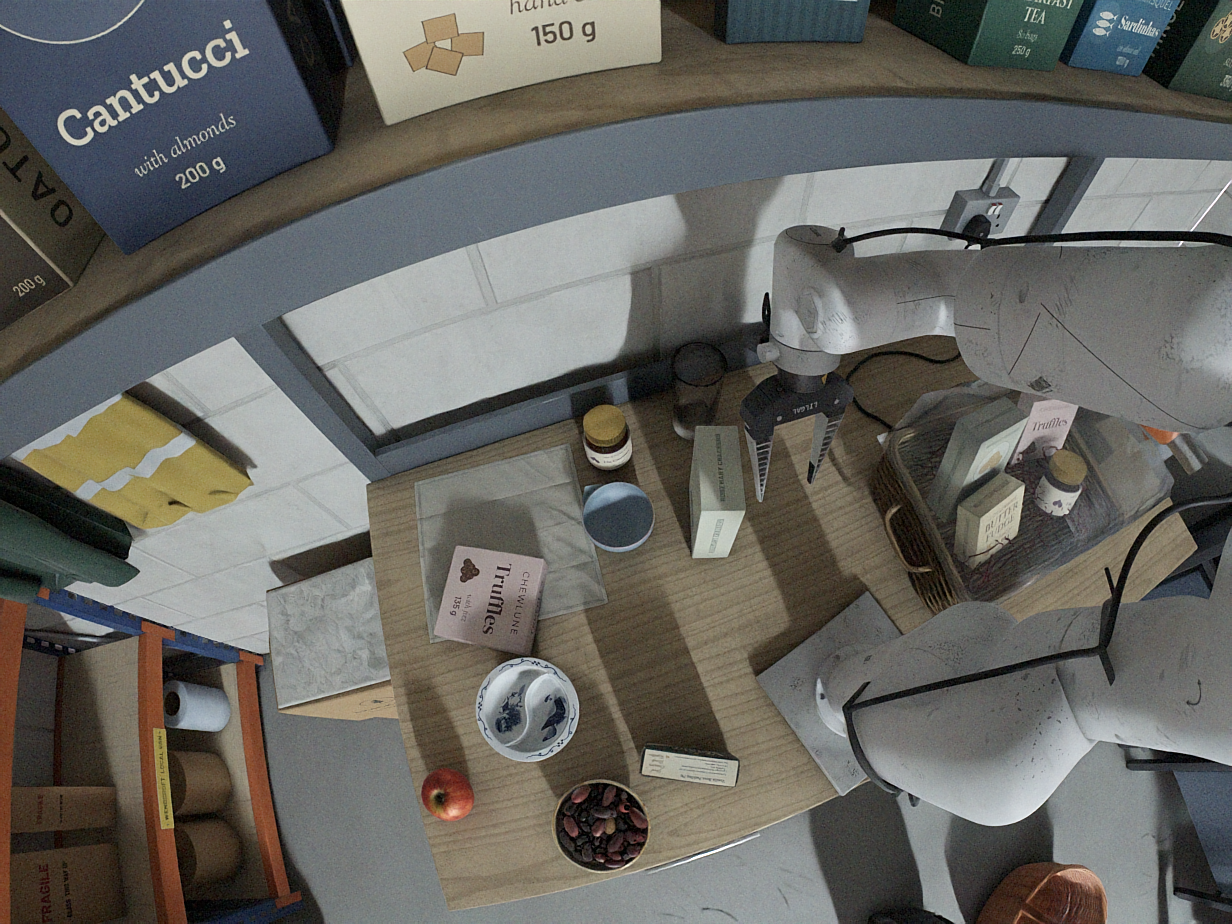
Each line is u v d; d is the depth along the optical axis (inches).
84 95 4.05
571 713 22.27
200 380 22.05
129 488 22.15
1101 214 33.24
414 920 44.10
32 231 5.10
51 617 34.17
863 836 46.88
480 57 6.47
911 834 46.19
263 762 50.44
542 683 23.77
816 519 29.00
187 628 45.97
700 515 22.96
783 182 24.24
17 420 5.50
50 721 34.42
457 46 6.19
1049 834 43.03
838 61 7.49
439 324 25.77
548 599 27.67
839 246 15.54
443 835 21.72
